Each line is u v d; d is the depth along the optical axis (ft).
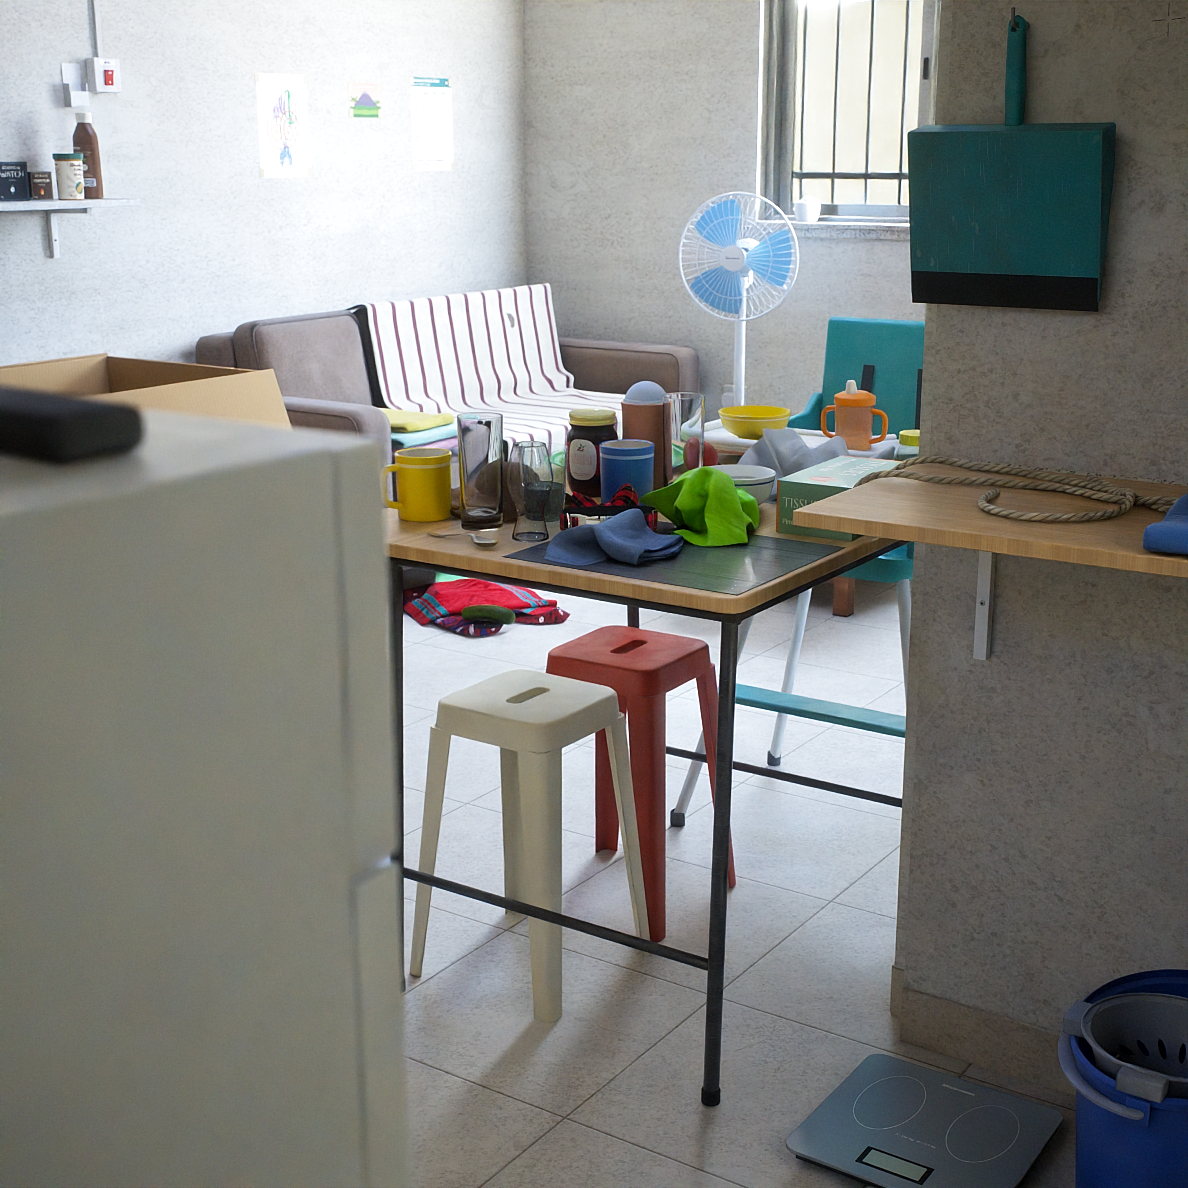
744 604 6.614
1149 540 5.580
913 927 7.875
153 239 15.399
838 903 9.475
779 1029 8.133
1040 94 6.712
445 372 17.479
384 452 14.522
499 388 18.156
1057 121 6.697
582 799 10.989
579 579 6.961
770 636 14.607
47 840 1.087
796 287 18.198
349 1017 1.371
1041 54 6.676
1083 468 6.941
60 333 14.696
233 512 1.182
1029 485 6.643
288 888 1.287
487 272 19.538
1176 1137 6.135
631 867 8.685
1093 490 6.629
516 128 19.605
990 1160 6.938
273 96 16.371
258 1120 1.297
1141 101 6.502
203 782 1.196
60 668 1.076
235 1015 1.258
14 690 1.049
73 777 1.097
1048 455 7.013
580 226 19.595
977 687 7.424
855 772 11.443
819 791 11.110
